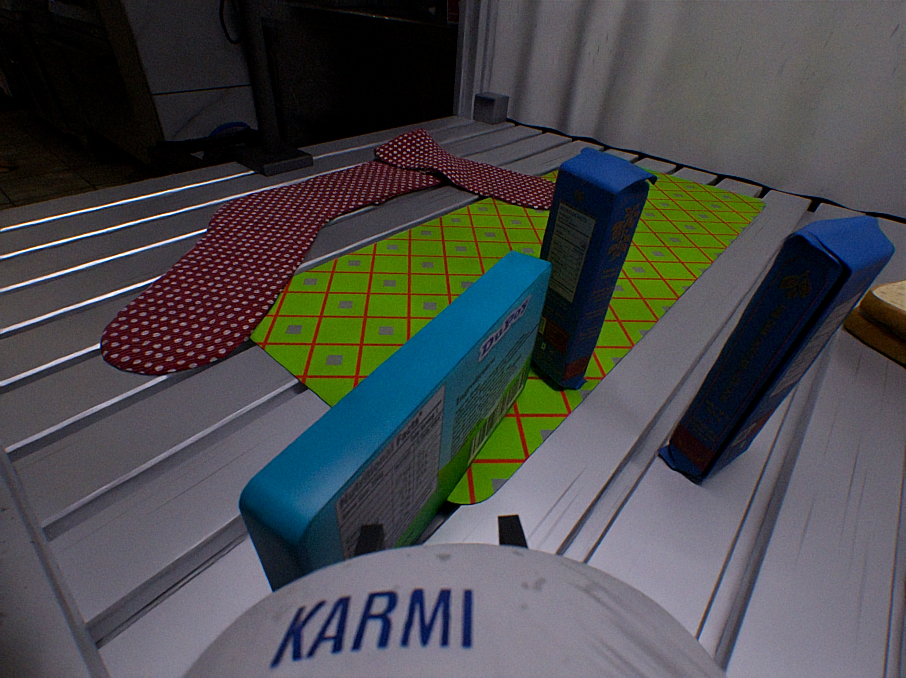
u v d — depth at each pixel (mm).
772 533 186
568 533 181
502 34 673
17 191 2235
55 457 196
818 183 505
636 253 376
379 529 89
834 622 160
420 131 537
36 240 342
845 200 492
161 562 164
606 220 182
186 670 140
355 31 1023
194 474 193
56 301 283
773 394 171
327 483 104
